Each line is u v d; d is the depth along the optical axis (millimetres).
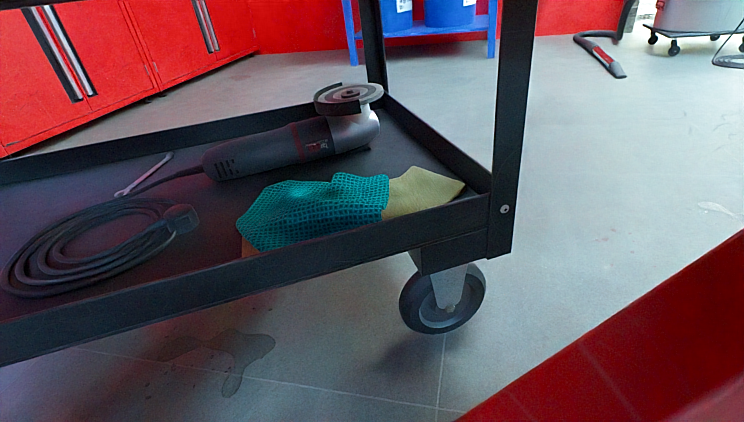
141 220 490
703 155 882
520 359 491
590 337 147
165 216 448
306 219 418
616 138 1003
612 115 1136
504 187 381
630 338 140
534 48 1995
